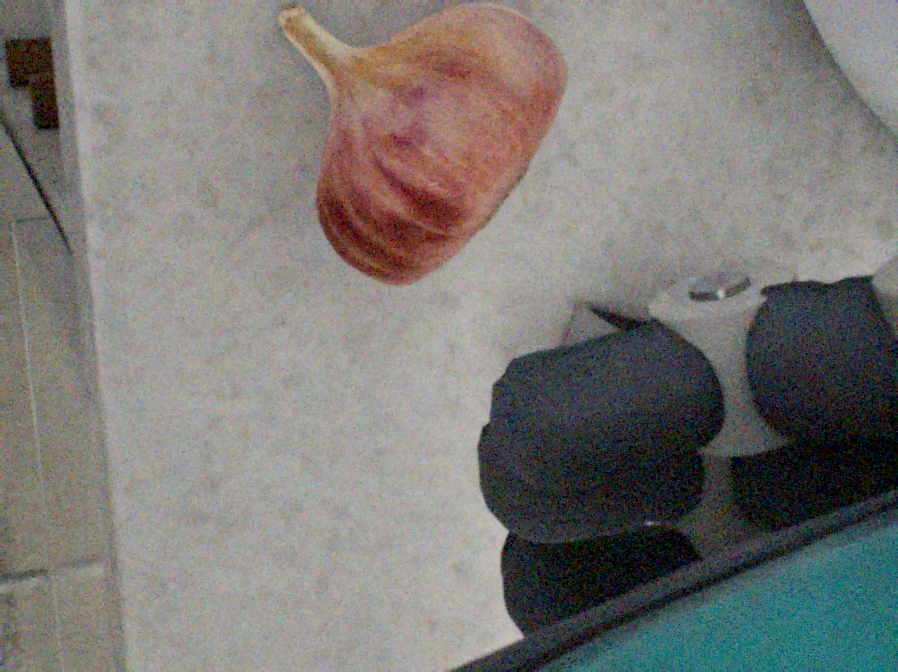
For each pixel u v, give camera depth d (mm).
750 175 331
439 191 248
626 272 327
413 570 332
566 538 90
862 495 83
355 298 304
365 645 334
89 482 525
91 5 265
